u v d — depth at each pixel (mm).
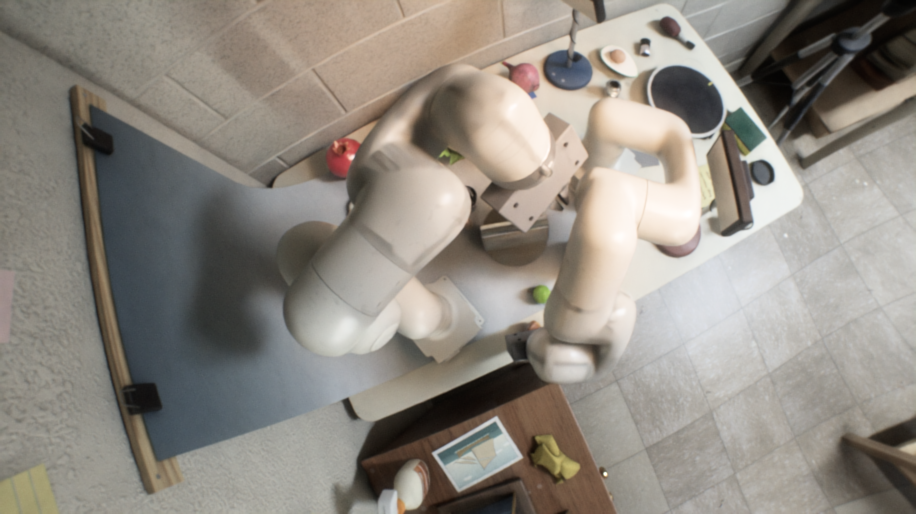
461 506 765
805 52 892
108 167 458
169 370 442
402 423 1231
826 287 1413
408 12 717
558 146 422
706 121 828
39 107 411
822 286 1416
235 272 698
